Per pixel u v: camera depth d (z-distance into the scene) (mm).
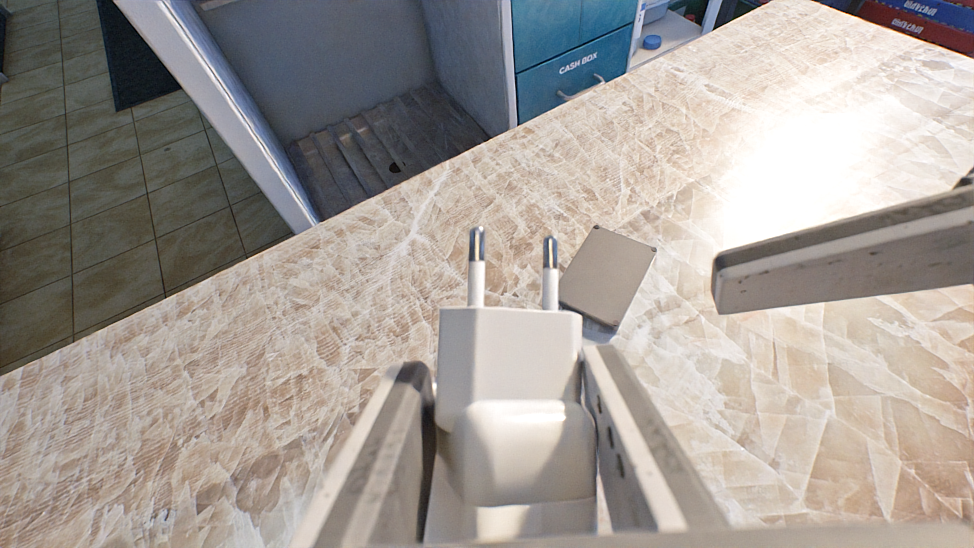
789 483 394
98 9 2994
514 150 670
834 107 650
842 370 443
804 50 731
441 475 96
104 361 538
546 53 780
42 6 3087
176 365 524
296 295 563
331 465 443
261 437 466
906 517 374
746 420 426
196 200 1867
